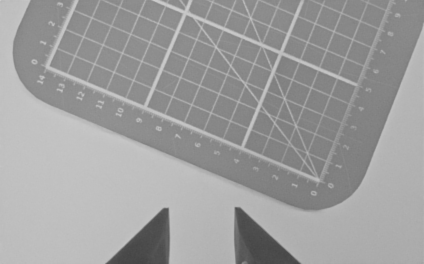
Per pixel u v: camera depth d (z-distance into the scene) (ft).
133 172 0.736
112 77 0.733
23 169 0.729
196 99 0.736
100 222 0.730
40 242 0.724
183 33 0.741
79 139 0.736
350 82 0.748
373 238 0.746
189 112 0.735
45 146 0.733
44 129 0.734
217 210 0.738
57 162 0.732
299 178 0.736
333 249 0.742
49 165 0.731
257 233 0.351
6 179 0.728
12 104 0.734
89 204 0.731
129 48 0.737
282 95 0.742
